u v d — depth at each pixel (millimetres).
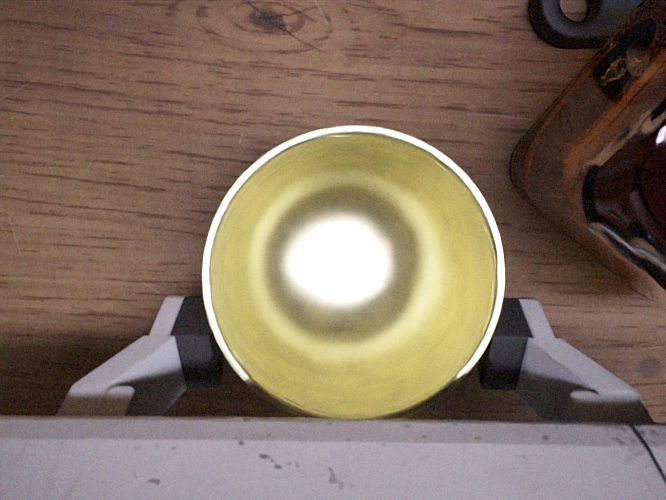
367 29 173
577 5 175
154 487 92
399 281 173
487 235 130
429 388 134
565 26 167
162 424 103
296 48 173
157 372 133
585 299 183
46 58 170
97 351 178
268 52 173
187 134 174
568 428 101
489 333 130
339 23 173
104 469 95
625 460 94
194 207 175
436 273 165
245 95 173
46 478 94
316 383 150
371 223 173
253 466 95
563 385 126
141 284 177
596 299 183
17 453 98
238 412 181
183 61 172
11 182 173
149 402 134
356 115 175
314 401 138
